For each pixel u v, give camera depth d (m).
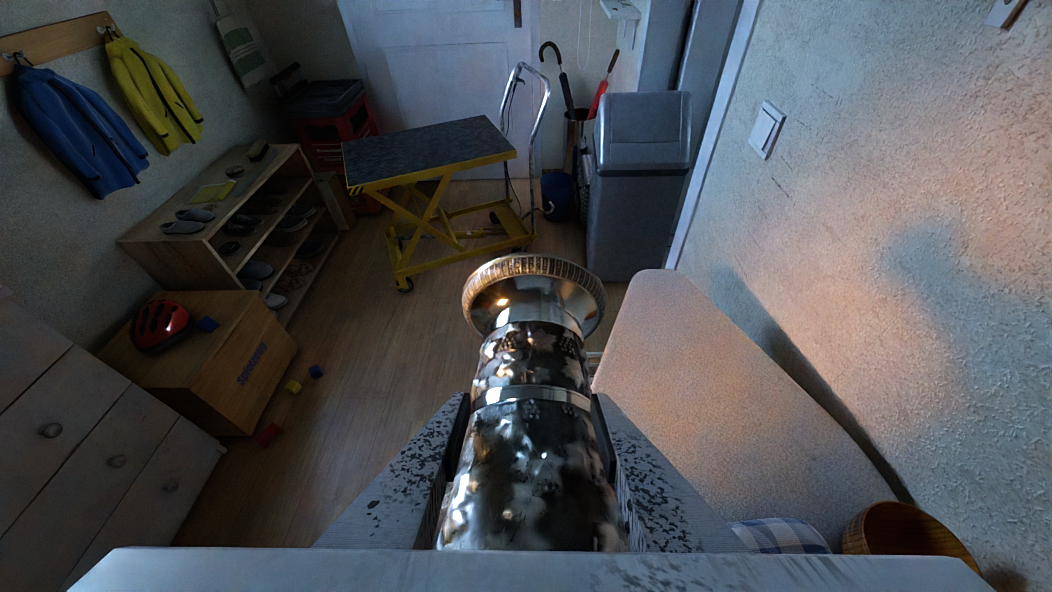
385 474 0.092
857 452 0.471
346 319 1.856
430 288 1.982
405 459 0.097
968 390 0.389
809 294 0.619
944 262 0.410
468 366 1.635
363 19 2.070
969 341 0.387
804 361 0.633
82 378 0.962
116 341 1.316
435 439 0.105
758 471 0.461
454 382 1.582
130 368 1.232
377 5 2.024
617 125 1.465
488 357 0.150
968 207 0.387
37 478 0.874
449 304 1.896
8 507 0.826
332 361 1.685
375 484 0.089
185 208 1.530
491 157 1.618
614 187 1.551
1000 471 0.363
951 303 0.404
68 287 1.260
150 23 1.539
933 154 0.420
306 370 1.657
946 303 0.409
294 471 1.357
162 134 1.496
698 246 1.056
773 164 0.710
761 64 0.743
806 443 0.482
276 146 1.910
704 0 1.429
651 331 0.616
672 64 1.588
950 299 0.405
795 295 0.653
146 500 1.112
